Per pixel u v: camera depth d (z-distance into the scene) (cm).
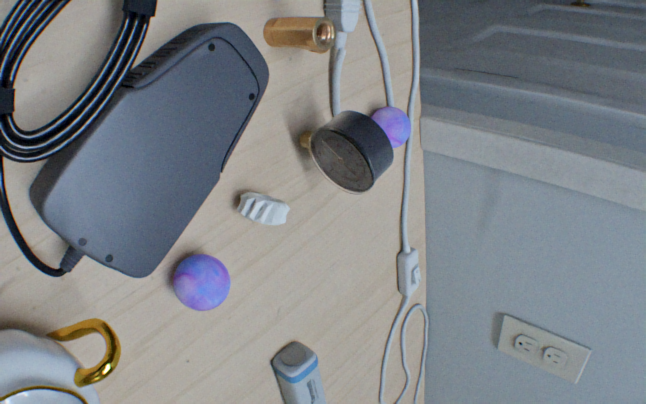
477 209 44.4
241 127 24.3
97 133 18.1
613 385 41.5
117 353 18.2
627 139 35.0
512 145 37.1
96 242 19.5
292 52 28.9
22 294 19.6
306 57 29.9
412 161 44.5
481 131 38.7
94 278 22.8
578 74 51.1
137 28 18.0
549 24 77.0
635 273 34.1
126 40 17.9
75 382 17.1
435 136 42.7
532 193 38.7
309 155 33.1
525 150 36.4
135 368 26.4
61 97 18.8
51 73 18.0
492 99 46.4
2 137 14.9
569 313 41.9
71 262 19.7
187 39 20.7
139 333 26.0
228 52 22.0
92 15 18.6
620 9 88.0
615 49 60.9
